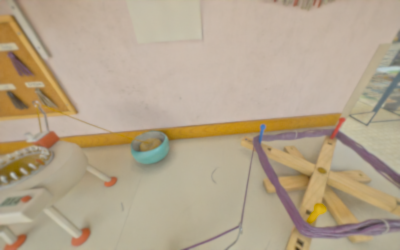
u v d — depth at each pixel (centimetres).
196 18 46.4
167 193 49.6
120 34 48.0
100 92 58.7
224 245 36.9
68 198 50.3
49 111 60.7
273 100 65.9
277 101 66.3
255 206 44.2
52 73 53.2
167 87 59.3
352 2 47.1
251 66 56.7
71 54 50.4
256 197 46.5
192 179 53.5
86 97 59.6
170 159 62.5
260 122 70.4
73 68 53.0
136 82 57.4
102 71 54.2
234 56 54.2
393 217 39.6
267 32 50.4
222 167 57.2
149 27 47.0
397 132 196.4
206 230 39.8
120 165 61.4
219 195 47.8
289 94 64.7
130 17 45.7
